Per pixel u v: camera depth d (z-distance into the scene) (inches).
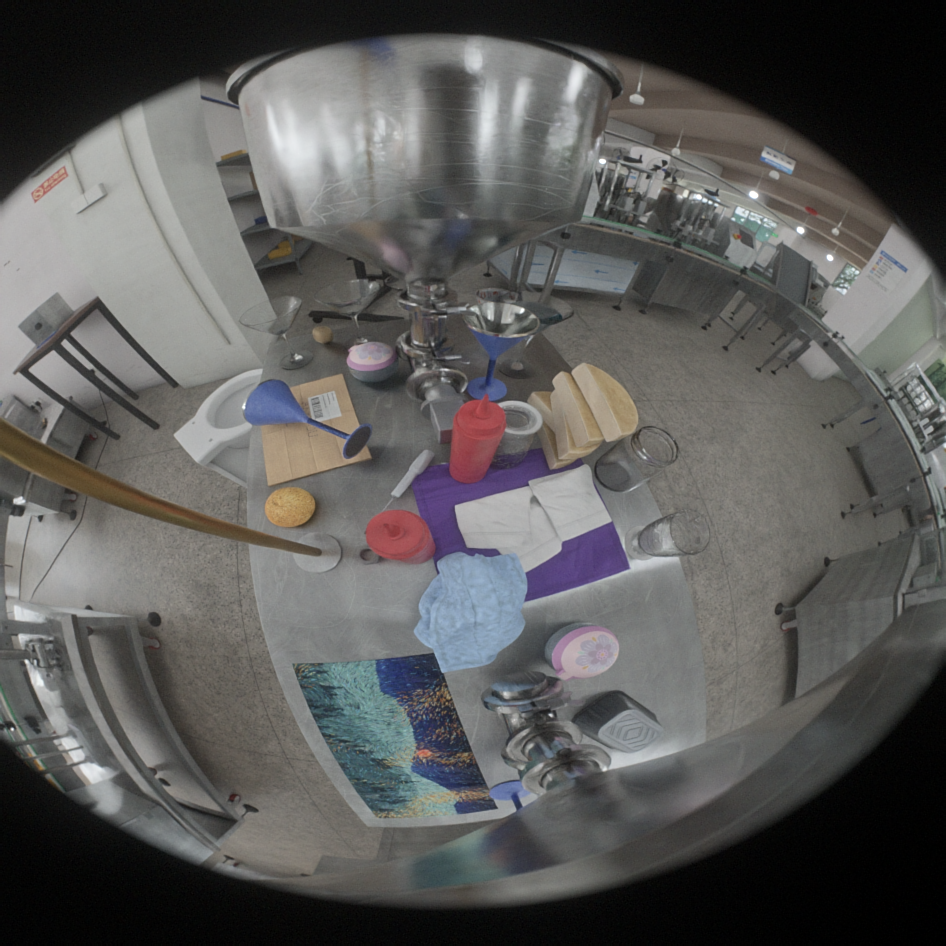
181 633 33.11
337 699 11.18
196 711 25.26
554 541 15.51
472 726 10.55
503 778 8.20
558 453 15.68
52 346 19.68
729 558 40.58
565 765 4.56
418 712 11.00
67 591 31.63
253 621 35.95
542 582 14.69
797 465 51.10
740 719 21.34
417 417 19.59
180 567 38.96
